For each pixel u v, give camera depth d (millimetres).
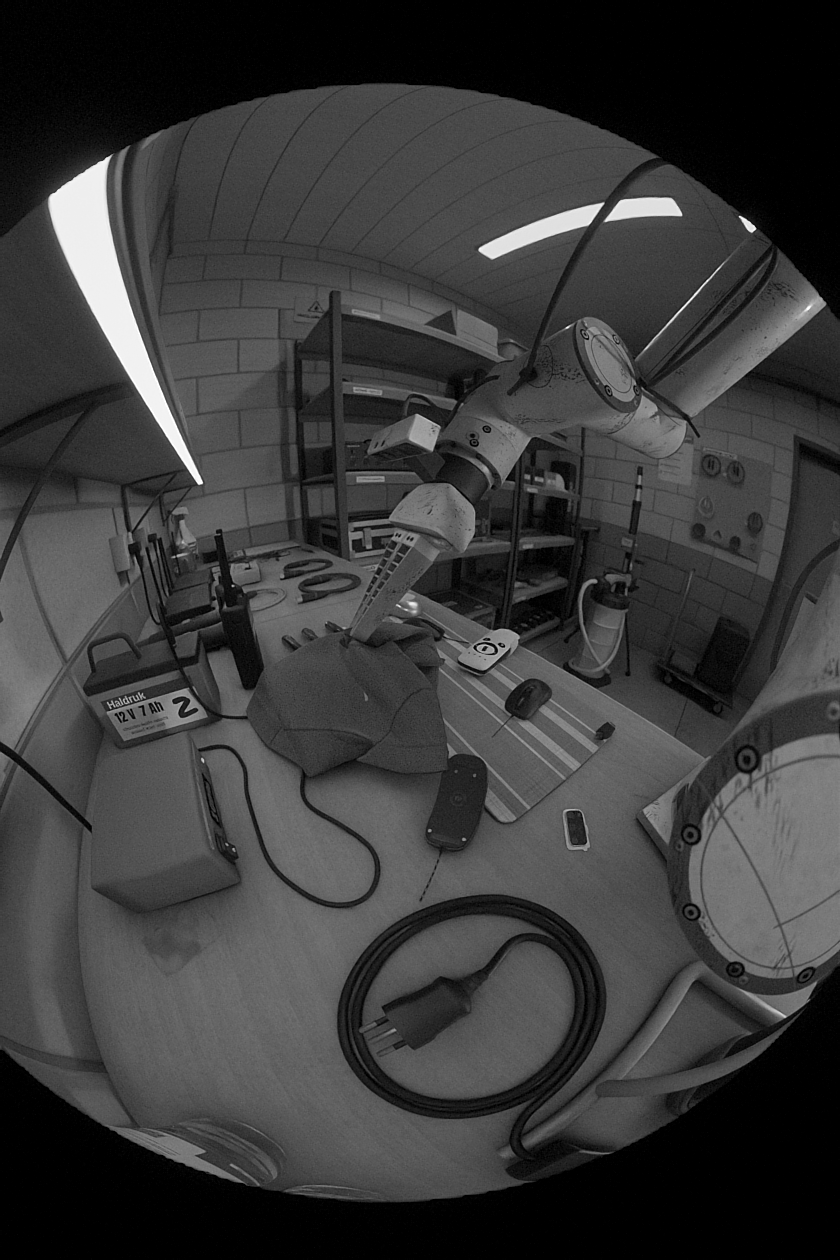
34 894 64
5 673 123
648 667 1848
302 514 1434
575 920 123
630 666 1883
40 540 192
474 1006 86
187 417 923
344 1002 91
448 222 469
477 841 196
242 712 336
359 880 173
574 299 869
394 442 208
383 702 262
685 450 1226
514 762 259
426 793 242
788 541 707
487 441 221
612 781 222
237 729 310
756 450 703
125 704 249
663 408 131
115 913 108
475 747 281
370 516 1380
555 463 2150
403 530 299
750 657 1167
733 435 819
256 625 552
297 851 192
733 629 1102
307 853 191
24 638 159
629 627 2187
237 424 1060
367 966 117
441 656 432
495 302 1163
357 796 241
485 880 167
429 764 230
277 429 1168
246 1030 66
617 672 1831
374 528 1227
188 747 210
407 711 249
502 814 212
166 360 117
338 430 894
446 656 432
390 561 281
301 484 1334
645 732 266
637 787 208
